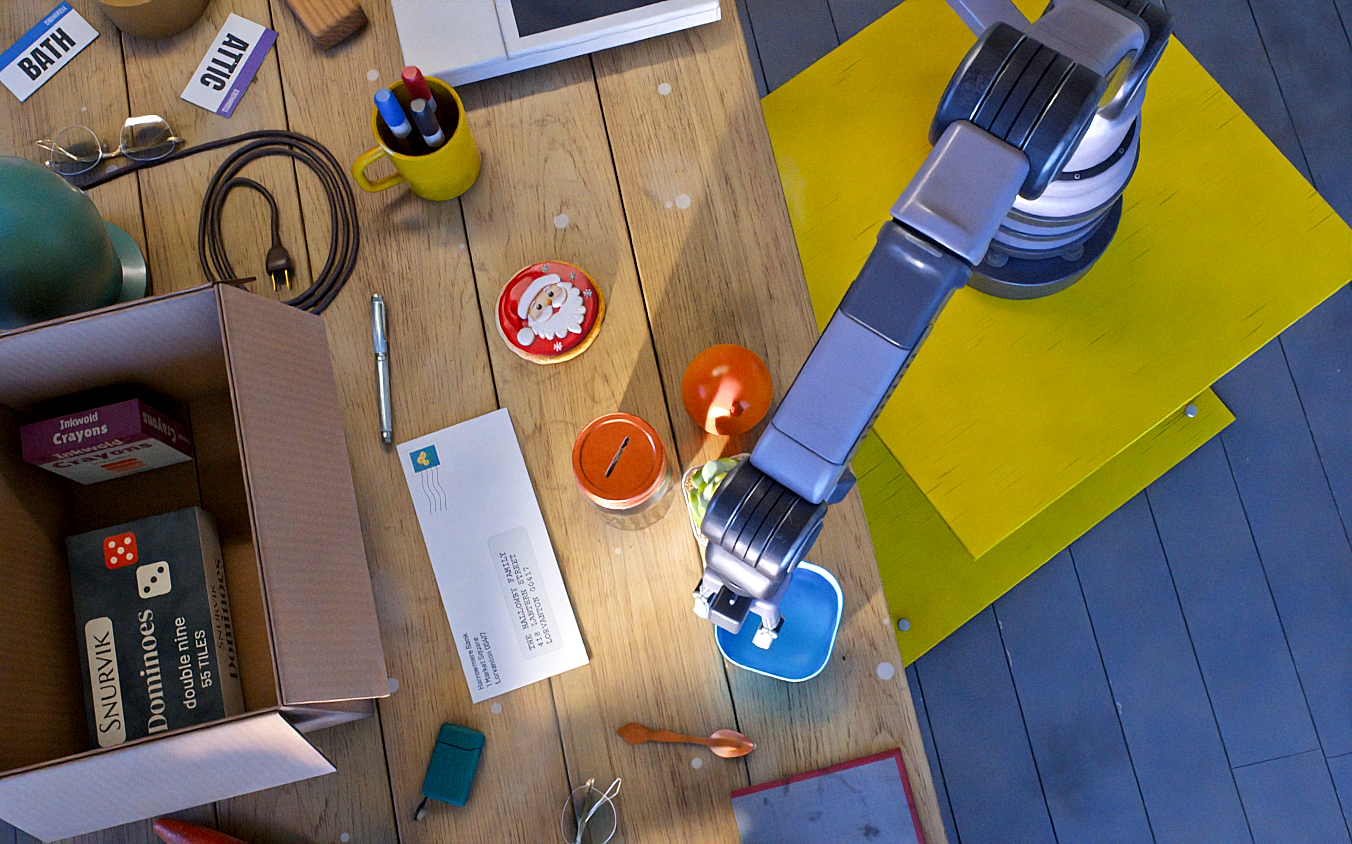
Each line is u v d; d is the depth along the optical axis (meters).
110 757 0.914
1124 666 1.936
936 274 0.740
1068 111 0.734
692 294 1.214
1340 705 1.910
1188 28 2.176
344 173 1.257
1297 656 1.929
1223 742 1.905
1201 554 1.970
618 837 1.102
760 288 1.212
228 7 1.305
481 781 1.117
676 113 1.258
